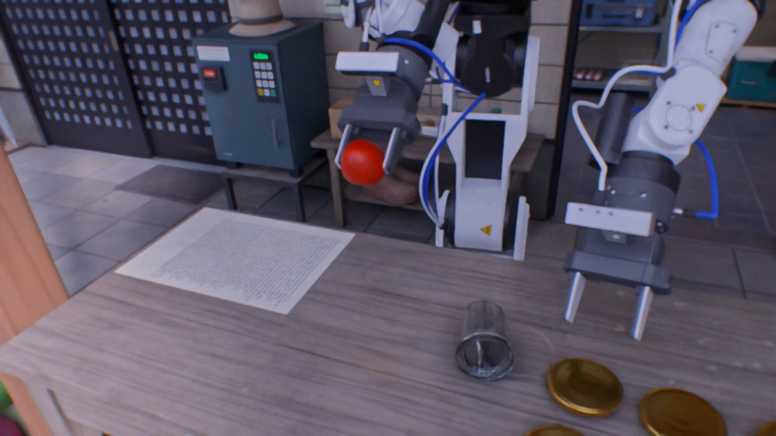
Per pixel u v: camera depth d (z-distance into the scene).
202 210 1.073
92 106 3.271
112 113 3.224
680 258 2.140
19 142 3.631
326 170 2.777
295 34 2.188
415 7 0.797
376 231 2.429
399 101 0.743
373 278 0.848
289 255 0.915
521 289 0.807
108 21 2.885
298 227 0.997
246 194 2.816
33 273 0.826
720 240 2.234
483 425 0.597
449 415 0.611
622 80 3.941
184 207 2.719
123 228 2.557
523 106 1.020
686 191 2.628
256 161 2.418
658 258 0.628
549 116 2.206
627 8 3.610
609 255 0.640
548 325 0.735
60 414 0.774
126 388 0.669
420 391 0.644
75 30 3.017
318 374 0.675
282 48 2.127
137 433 0.718
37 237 0.823
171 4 2.725
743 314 0.737
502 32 0.956
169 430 0.639
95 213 2.714
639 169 0.636
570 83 2.162
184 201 2.767
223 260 0.911
